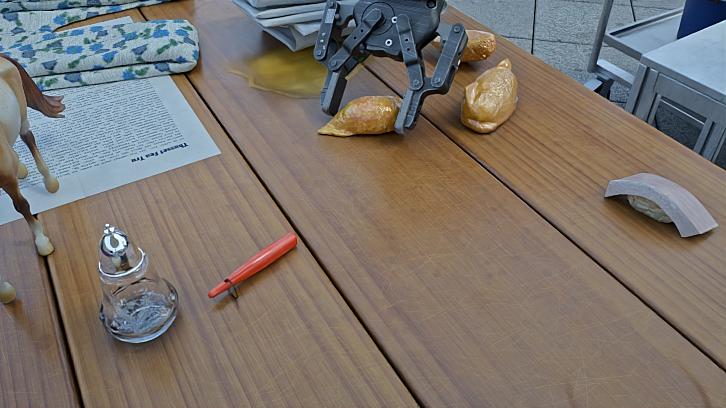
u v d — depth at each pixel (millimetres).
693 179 511
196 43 673
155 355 387
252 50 694
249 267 427
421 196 499
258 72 656
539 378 370
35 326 405
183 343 393
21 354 388
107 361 384
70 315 411
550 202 492
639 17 2501
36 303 420
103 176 524
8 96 417
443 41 536
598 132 564
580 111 591
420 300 417
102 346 392
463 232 467
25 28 732
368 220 478
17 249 459
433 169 526
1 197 505
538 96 612
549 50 2297
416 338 394
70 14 752
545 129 569
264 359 383
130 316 375
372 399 361
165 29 673
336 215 483
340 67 564
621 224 471
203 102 614
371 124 553
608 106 597
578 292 421
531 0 2641
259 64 668
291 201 497
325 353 386
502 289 424
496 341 391
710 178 512
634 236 461
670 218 467
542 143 552
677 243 455
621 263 441
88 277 437
